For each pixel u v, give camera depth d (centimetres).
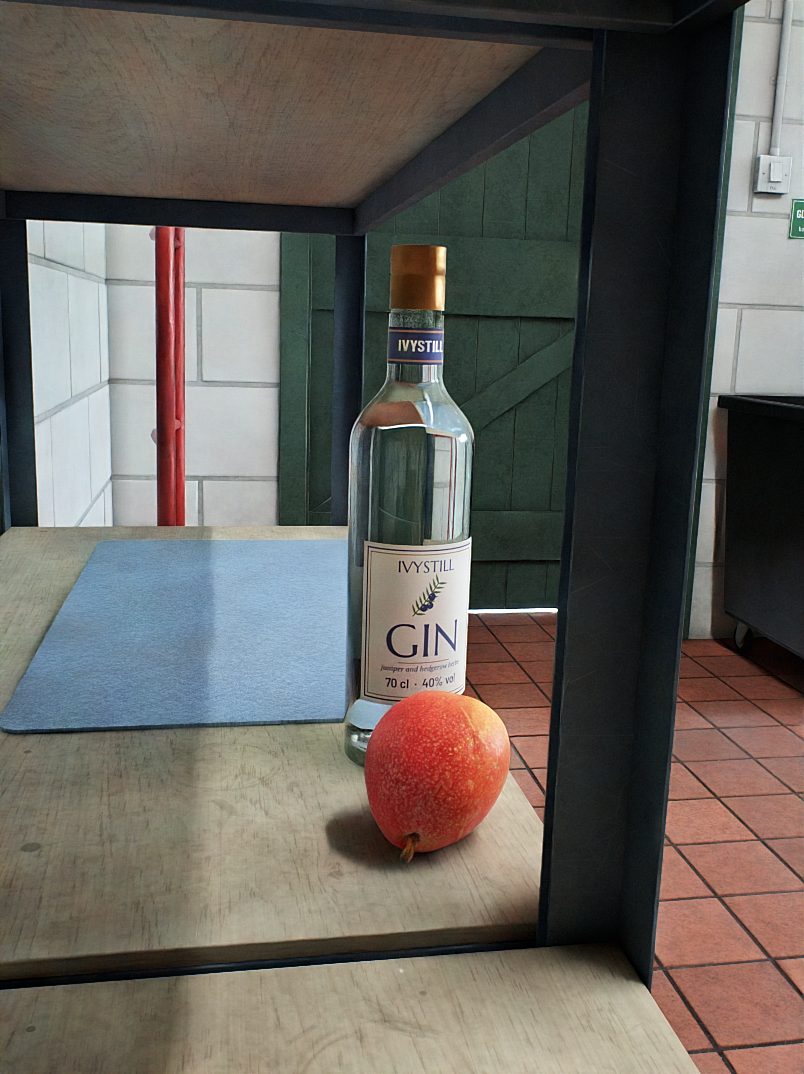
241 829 52.1
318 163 88.8
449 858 49.9
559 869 42.7
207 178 100.6
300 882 47.3
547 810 43.4
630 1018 38.7
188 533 123.3
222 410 241.8
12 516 123.9
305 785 57.3
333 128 72.6
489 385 280.5
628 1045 37.2
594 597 40.5
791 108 251.4
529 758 195.4
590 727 41.6
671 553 38.5
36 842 50.1
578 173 273.3
